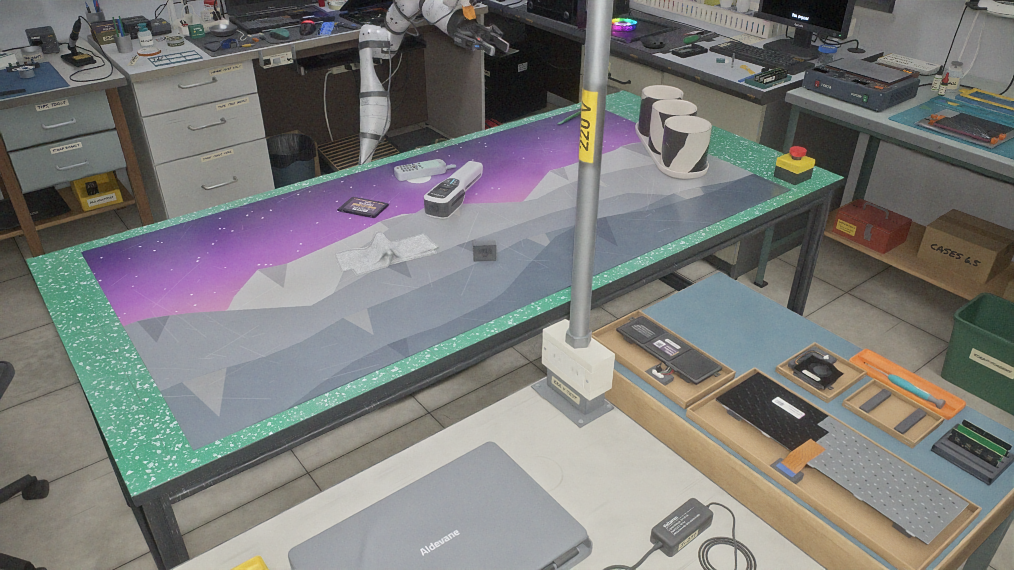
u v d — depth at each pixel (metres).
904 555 0.999
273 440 1.250
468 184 1.896
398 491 1.114
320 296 1.559
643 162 2.092
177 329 1.467
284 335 1.452
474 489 1.117
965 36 2.680
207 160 3.076
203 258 1.679
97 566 1.922
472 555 1.024
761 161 2.106
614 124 2.314
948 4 2.689
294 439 1.297
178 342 1.434
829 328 2.745
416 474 1.182
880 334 2.716
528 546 1.036
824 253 3.169
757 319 1.431
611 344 1.363
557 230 1.783
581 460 1.207
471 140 2.213
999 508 1.075
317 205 1.883
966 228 2.720
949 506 1.045
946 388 2.480
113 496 2.107
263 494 2.114
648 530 1.096
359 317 1.500
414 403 2.417
